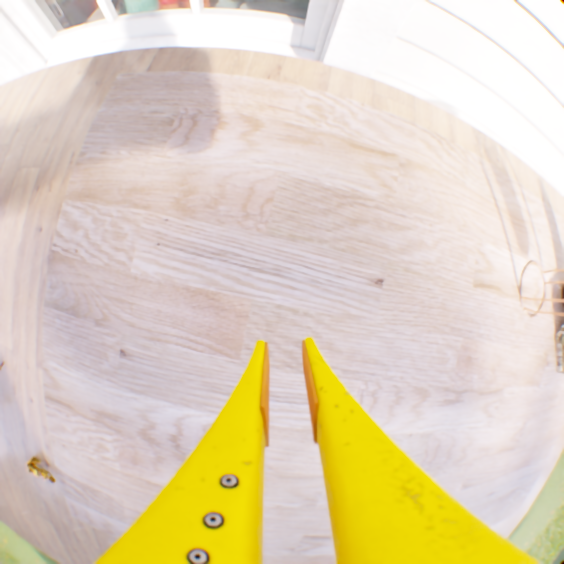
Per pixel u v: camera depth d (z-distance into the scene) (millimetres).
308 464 328
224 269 319
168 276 314
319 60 439
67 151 301
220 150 318
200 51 315
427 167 339
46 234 300
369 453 51
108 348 308
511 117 340
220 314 319
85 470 302
